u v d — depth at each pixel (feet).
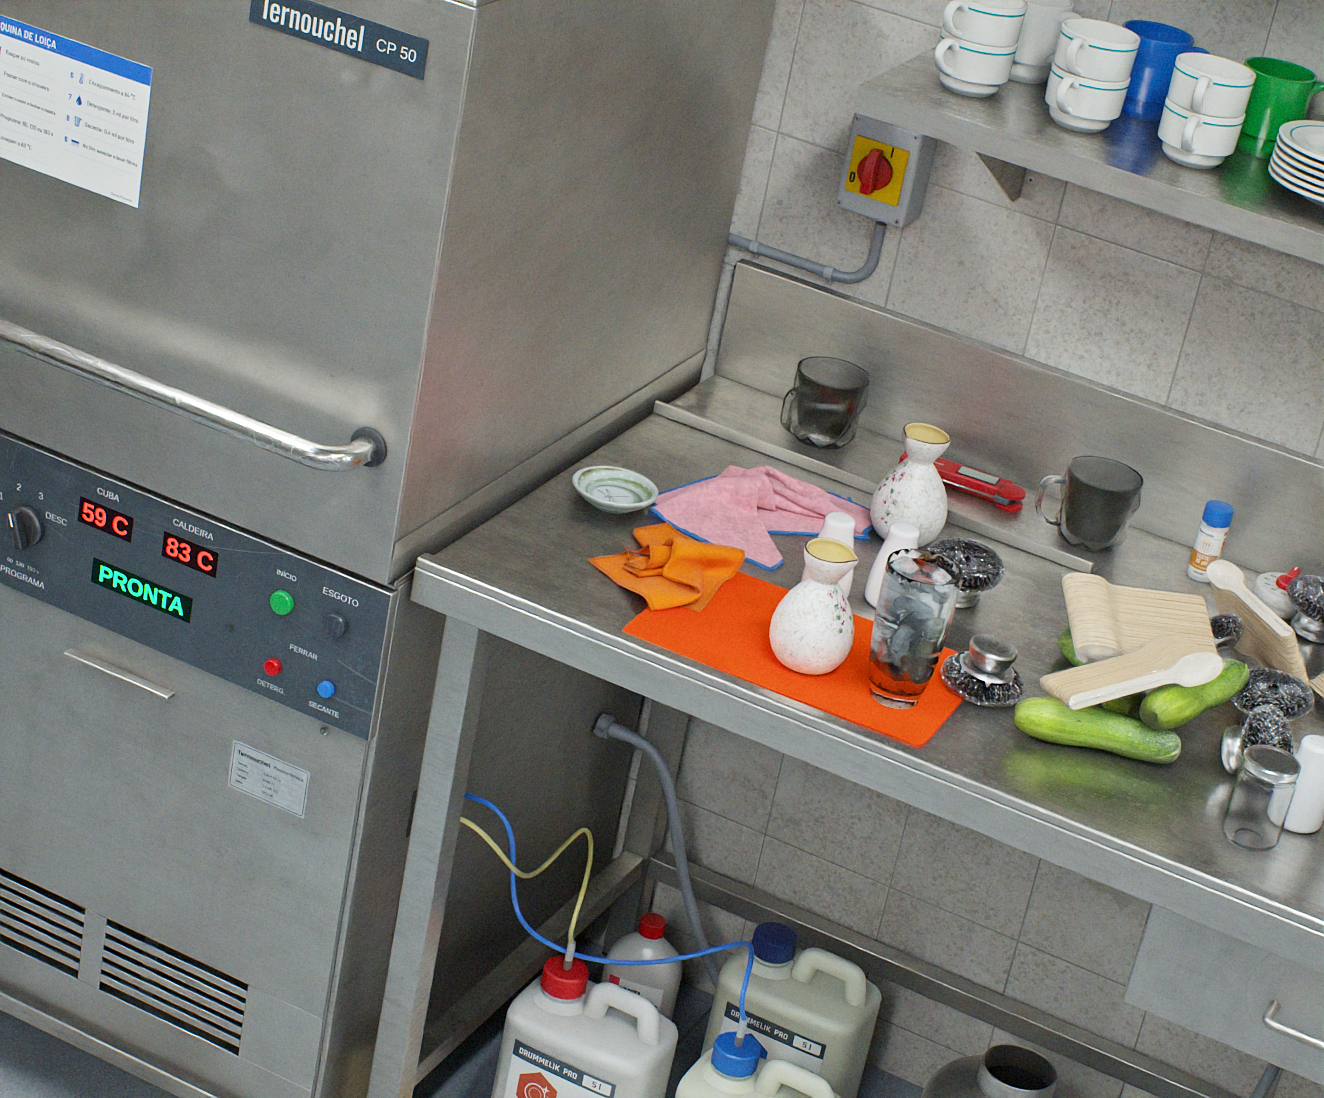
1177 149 10.328
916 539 10.446
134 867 11.158
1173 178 10.211
